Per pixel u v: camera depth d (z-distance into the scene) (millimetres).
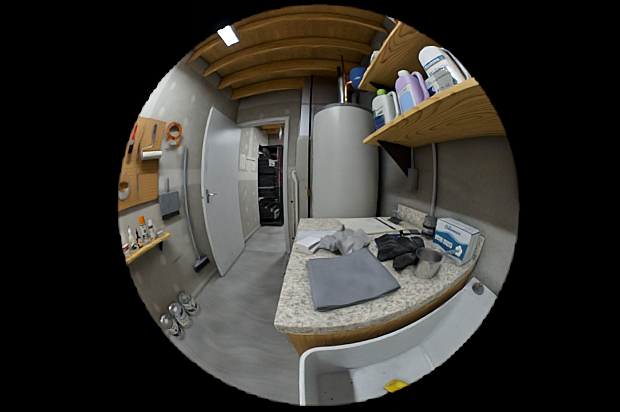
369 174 808
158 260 399
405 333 144
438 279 196
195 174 1011
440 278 196
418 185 585
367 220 697
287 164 1829
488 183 151
